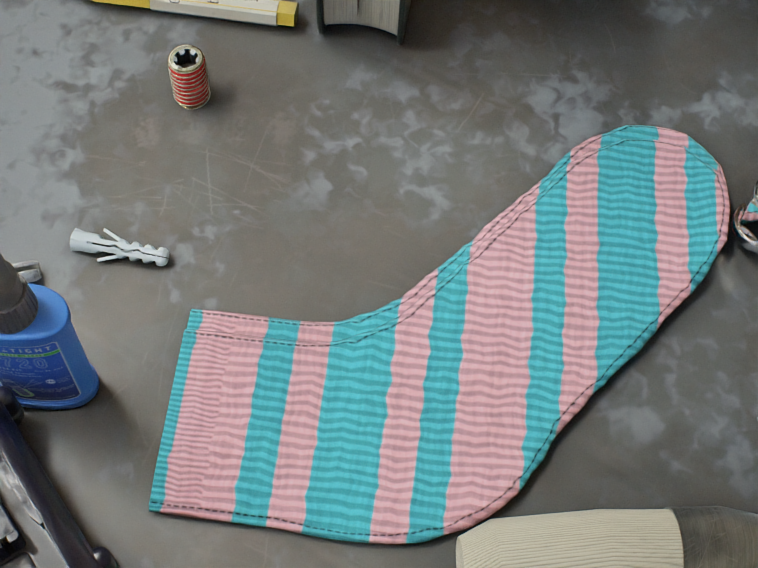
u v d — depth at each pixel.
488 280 0.492
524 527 0.422
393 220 0.514
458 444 0.459
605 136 0.531
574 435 0.471
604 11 0.569
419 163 0.527
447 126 0.536
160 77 0.546
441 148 0.531
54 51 0.553
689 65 0.555
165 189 0.519
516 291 0.490
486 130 0.536
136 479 0.459
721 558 0.419
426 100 0.543
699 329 0.493
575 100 0.544
